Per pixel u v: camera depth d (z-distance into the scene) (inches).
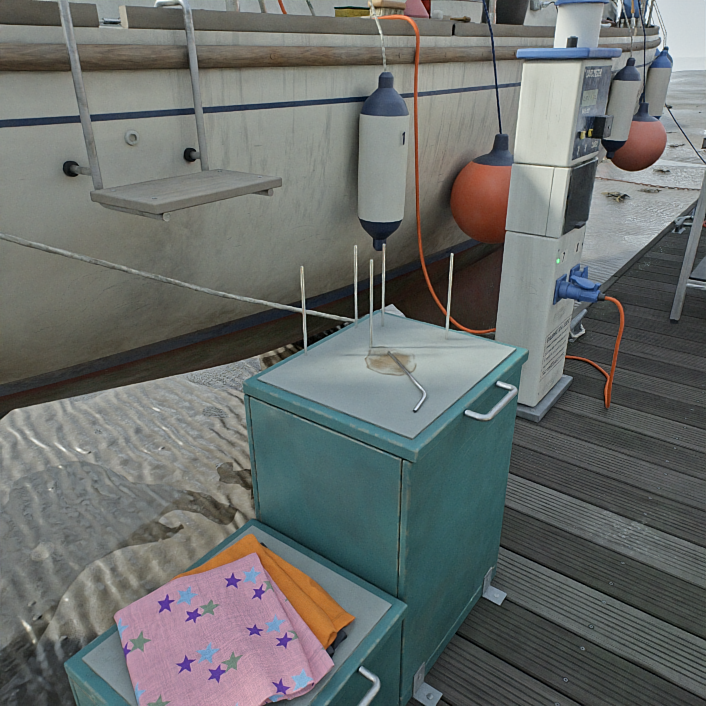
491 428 44.91
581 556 58.75
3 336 56.86
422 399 38.71
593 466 71.70
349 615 37.71
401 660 42.37
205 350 86.01
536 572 56.95
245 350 96.91
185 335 76.72
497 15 96.79
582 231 78.14
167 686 33.14
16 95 45.33
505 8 95.92
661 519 63.44
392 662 40.75
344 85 67.41
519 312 77.34
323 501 41.16
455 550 45.39
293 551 43.34
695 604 53.57
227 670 33.52
